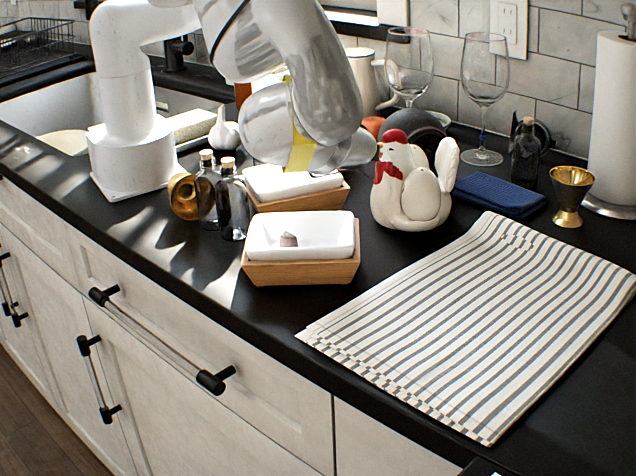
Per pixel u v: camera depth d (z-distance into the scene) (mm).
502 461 480
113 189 950
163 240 823
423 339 617
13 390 1911
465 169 975
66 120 1789
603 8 865
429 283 698
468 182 902
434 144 902
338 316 654
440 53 1122
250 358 738
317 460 723
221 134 1054
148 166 938
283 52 601
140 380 1059
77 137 1714
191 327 833
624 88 753
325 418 675
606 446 477
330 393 651
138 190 948
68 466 1635
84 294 1078
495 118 1094
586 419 509
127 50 872
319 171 699
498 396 538
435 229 816
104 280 999
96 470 1628
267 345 654
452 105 1148
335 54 614
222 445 919
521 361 577
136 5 865
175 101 1555
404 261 753
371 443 635
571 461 469
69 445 1708
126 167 928
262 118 625
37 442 1711
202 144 1109
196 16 899
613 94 768
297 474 773
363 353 600
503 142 1069
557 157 1008
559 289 675
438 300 672
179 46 1525
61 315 1264
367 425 627
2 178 1219
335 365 600
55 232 1099
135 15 862
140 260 796
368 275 731
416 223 787
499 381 555
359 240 727
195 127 1099
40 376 1684
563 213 809
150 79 927
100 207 918
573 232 793
